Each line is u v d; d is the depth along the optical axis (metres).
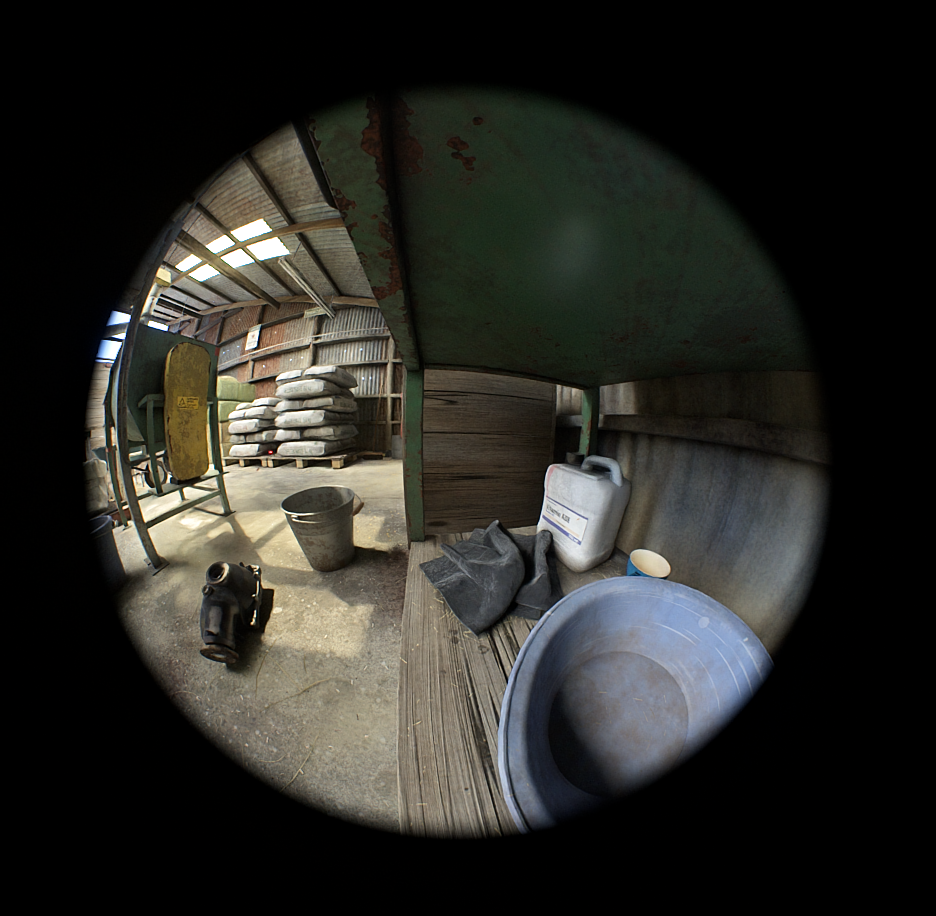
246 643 0.143
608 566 0.320
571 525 0.343
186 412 0.256
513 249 0.086
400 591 0.483
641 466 0.477
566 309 0.151
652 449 0.425
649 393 0.424
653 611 0.129
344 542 0.540
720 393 0.178
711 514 0.210
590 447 0.490
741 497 0.127
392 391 2.879
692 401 0.275
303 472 1.679
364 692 0.173
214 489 0.567
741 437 0.104
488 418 0.640
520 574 0.278
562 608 0.160
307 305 2.311
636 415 0.380
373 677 0.212
